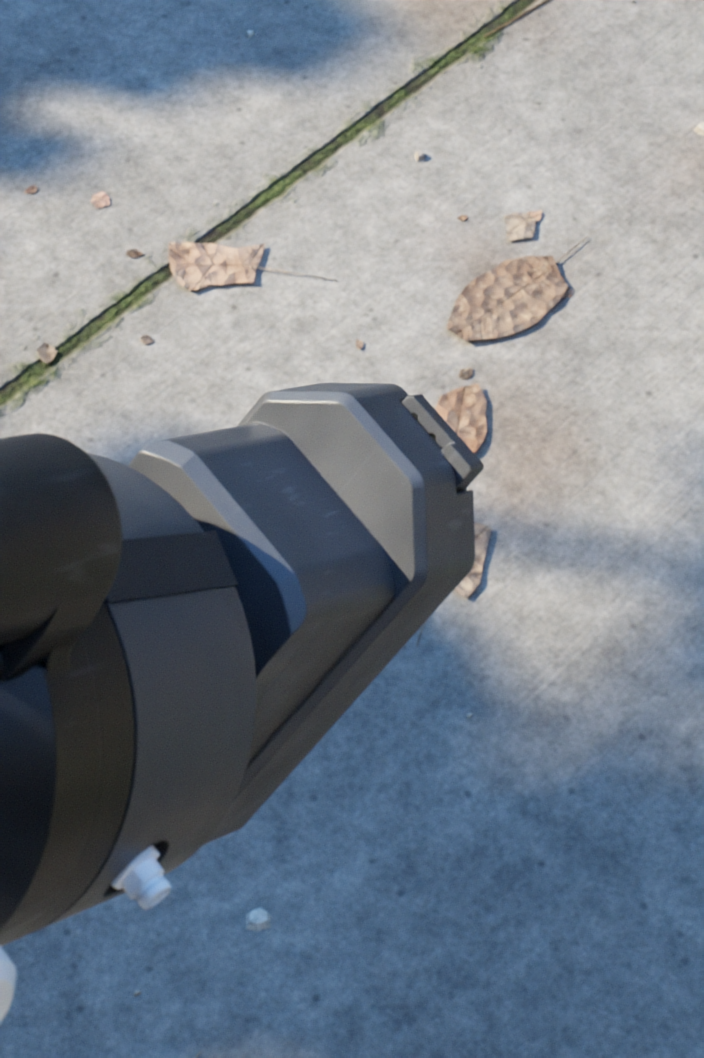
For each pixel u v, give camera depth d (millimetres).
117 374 1771
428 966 1453
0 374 1772
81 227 1873
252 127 1948
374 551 560
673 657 1602
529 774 1543
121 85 1982
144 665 485
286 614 531
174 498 525
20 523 438
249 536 536
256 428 574
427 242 1860
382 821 1520
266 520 542
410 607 568
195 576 508
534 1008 1435
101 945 1463
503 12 2042
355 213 1882
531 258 1842
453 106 1964
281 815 1523
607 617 1624
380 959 1456
